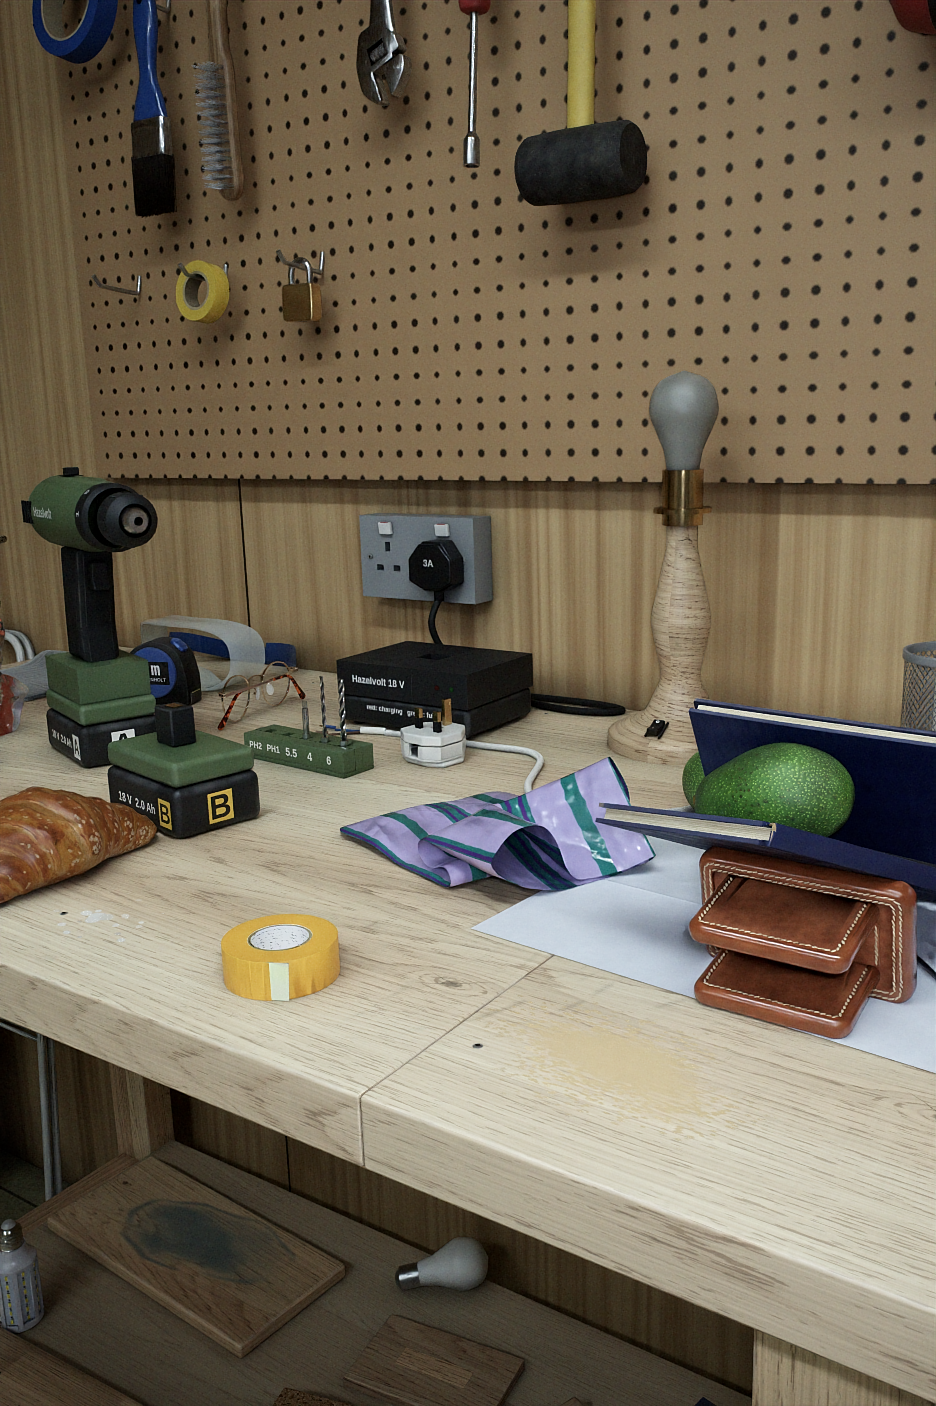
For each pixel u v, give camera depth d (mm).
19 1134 2011
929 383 946
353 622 1366
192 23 1284
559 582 1204
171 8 1296
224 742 891
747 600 1096
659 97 1019
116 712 1035
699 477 988
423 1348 1277
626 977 625
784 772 638
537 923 692
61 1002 638
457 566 1214
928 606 1008
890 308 951
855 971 587
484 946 666
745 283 1011
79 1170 1930
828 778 636
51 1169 1829
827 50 938
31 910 734
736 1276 431
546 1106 511
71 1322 1345
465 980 627
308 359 1290
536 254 1114
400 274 1202
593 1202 461
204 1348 1302
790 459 1020
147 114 1283
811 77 948
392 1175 521
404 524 1256
